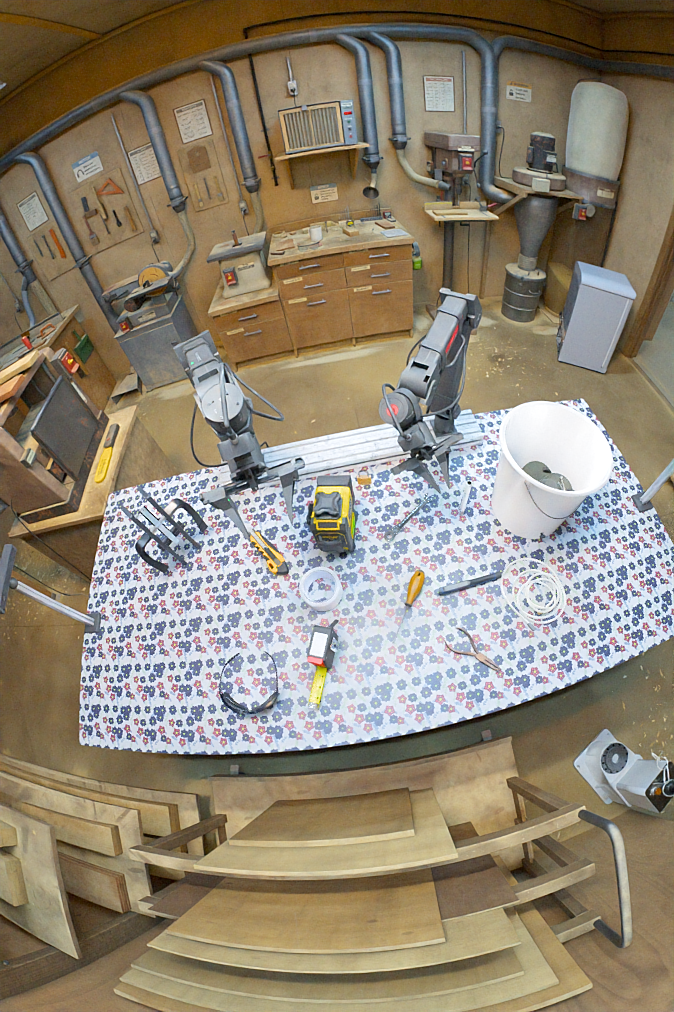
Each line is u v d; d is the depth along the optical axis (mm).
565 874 466
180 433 2426
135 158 1568
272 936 390
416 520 965
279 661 793
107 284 2318
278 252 2025
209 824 887
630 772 914
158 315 2286
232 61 1174
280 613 859
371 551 929
